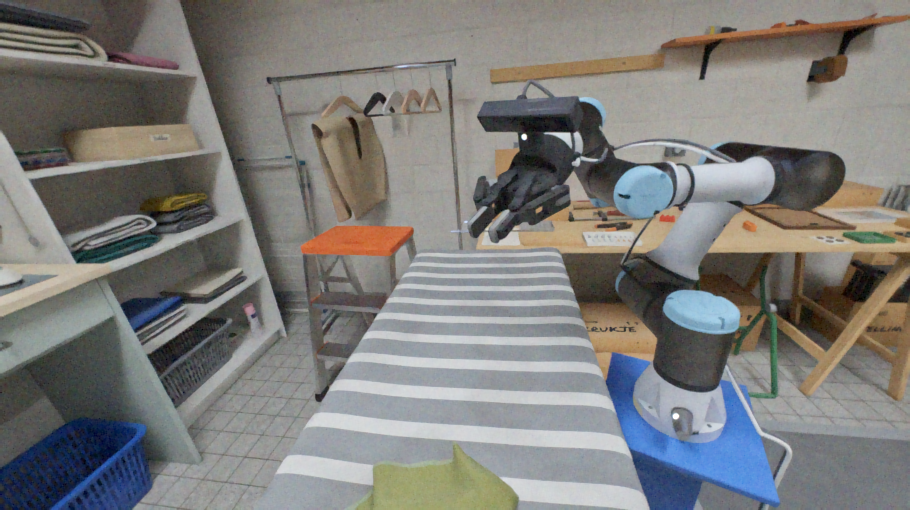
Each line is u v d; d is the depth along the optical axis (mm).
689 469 468
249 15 1818
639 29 1590
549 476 348
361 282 2400
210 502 1229
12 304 840
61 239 1082
